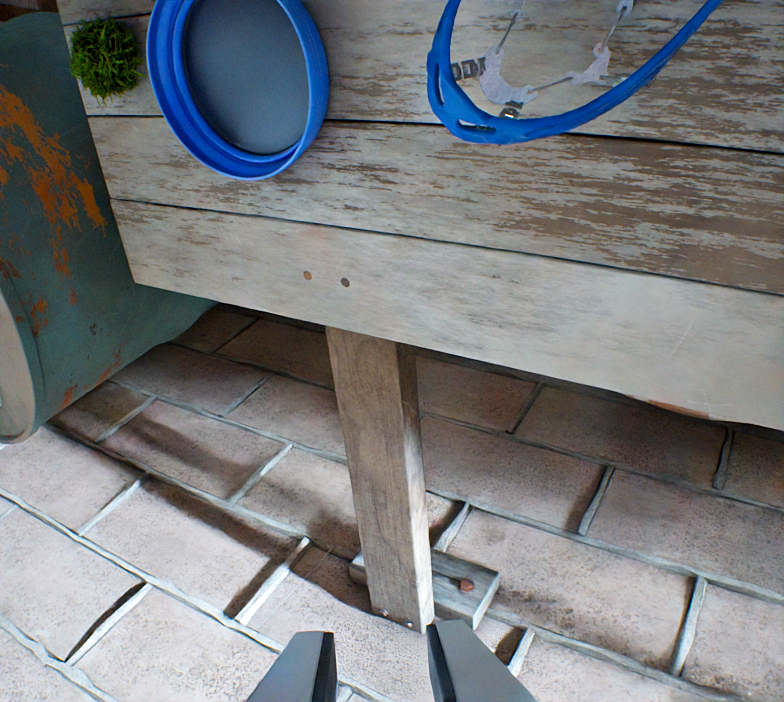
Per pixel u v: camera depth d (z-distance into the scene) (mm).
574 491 1207
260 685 103
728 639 922
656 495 1176
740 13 356
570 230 488
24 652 1008
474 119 362
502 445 1332
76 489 1332
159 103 584
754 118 383
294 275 660
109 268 817
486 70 411
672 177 429
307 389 1559
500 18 430
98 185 786
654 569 1042
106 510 1269
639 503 1164
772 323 443
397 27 470
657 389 519
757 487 1163
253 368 1655
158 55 570
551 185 477
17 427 902
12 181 704
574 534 1122
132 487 1316
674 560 1051
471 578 1018
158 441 1443
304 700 97
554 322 536
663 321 486
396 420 757
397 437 772
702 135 405
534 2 414
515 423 1371
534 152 470
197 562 1148
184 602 1075
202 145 605
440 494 1229
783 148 383
